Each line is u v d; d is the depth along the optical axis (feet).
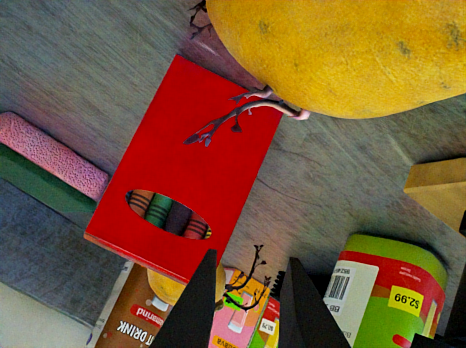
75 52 1.178
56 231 2.408
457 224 1.055
